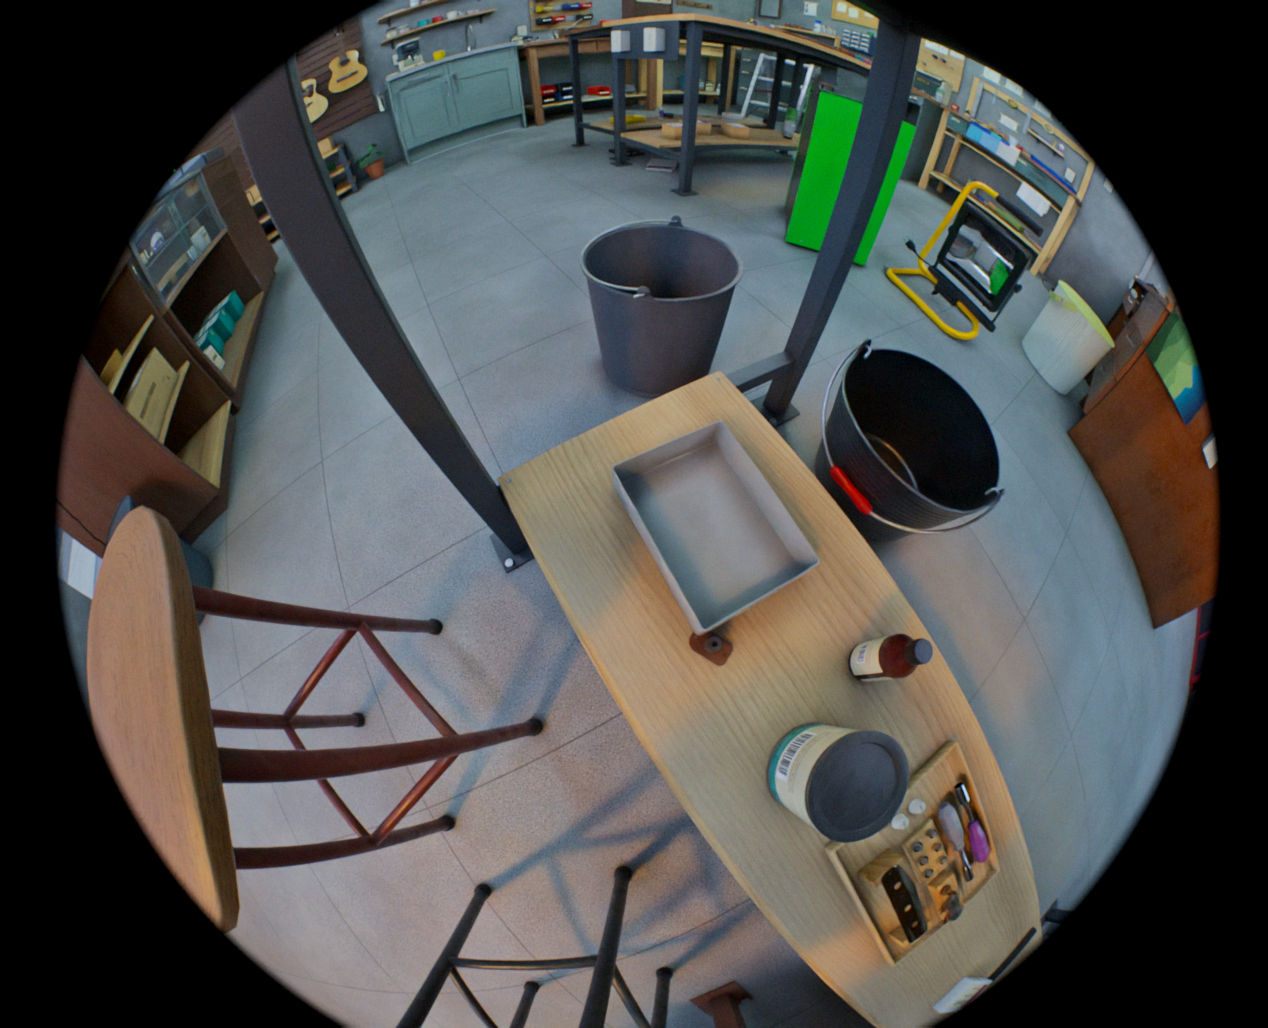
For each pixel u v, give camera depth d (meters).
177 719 0.070
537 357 0.867
